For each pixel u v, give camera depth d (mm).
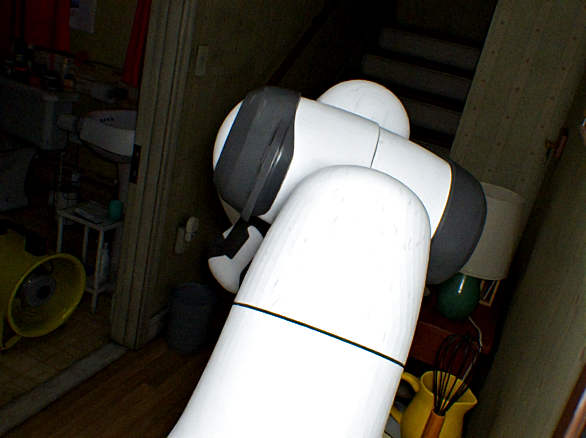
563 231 956
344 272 311
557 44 2121
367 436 309
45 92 3242
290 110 412
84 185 3711
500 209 1400
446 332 1485
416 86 3820
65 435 1929
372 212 326
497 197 1548
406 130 522
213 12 2155
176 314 2427
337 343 302
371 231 321
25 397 2045
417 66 3774
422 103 3572
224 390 307
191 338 2461
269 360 302
